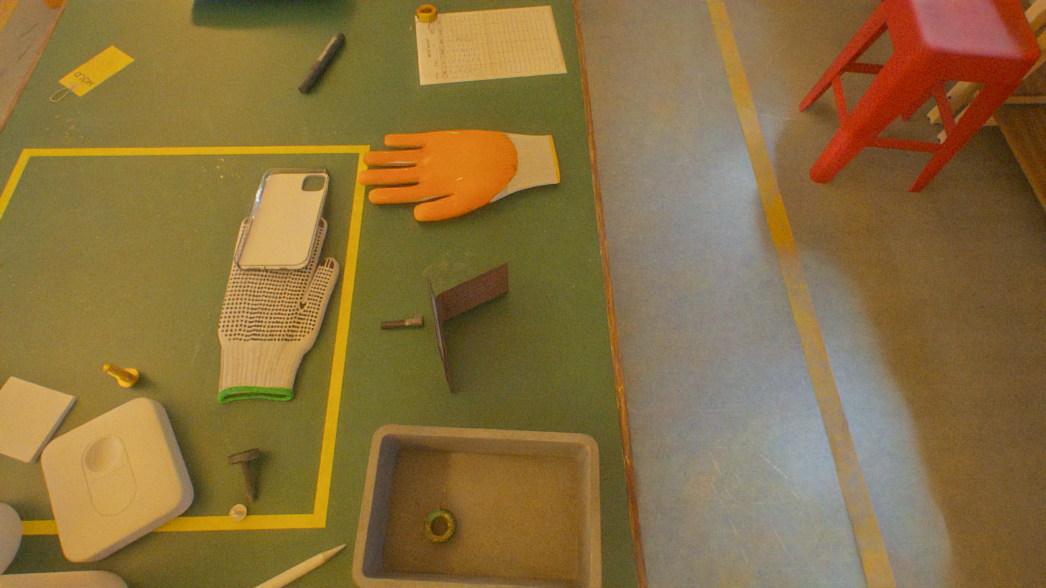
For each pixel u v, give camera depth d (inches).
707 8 78.18
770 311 57.05
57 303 24.35
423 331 23.95
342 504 20.77
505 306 24.53
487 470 21.31
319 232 25.66
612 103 69.83
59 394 22.29
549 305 24.57
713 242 60.73
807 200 63.41
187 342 23.60
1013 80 50.46
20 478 21.06
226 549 20.04
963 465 50.31
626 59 73.41
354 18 32.90
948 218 62.50
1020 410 52.66
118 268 25.17
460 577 18.97
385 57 31.46
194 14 32.91
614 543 20.27
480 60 31.41
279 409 22.35
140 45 31.68
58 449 20.58
